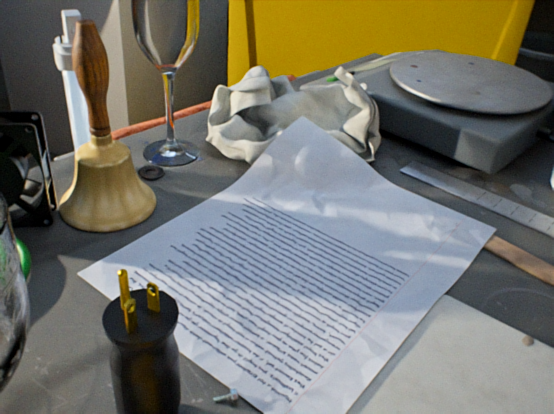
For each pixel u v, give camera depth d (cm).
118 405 28.3
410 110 58.9
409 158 59.0
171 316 26.5
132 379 26.5
